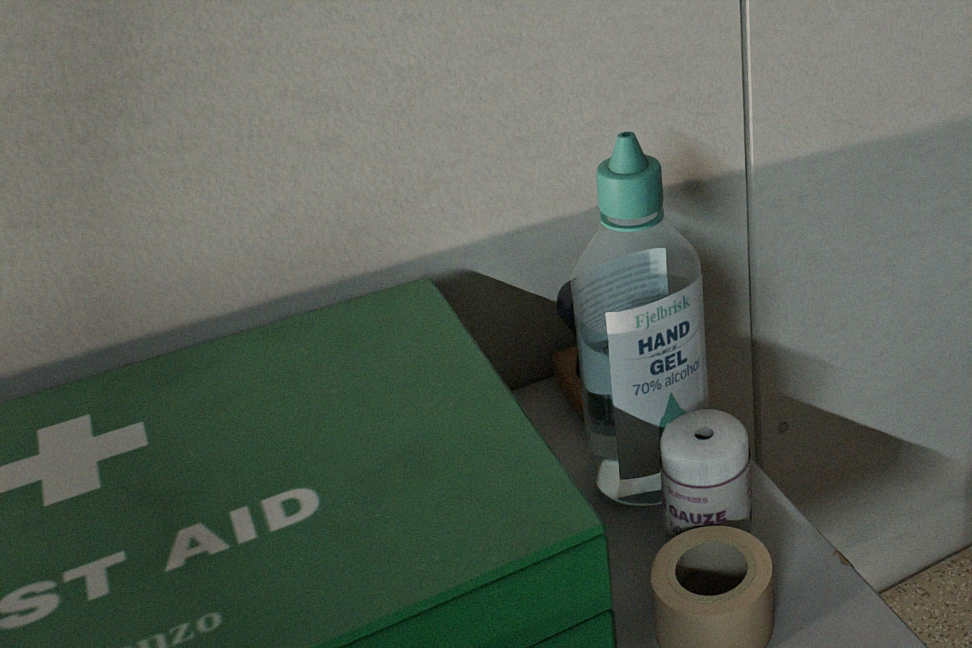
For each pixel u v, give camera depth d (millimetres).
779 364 704
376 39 515
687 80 607
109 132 469
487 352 593
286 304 530
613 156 482
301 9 494
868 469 776
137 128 474
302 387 452
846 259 707
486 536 377
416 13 521
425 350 473
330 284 538
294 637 341
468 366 462
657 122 605
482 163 560
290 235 521
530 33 553
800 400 722
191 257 501
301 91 504
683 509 477
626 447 508
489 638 369
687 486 472
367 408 439
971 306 781
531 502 391
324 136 515
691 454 471
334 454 415
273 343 479
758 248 667
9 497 398
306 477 405
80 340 487
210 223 501
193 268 503
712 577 472
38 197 462
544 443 419
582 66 572
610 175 478
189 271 502
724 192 642
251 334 485
